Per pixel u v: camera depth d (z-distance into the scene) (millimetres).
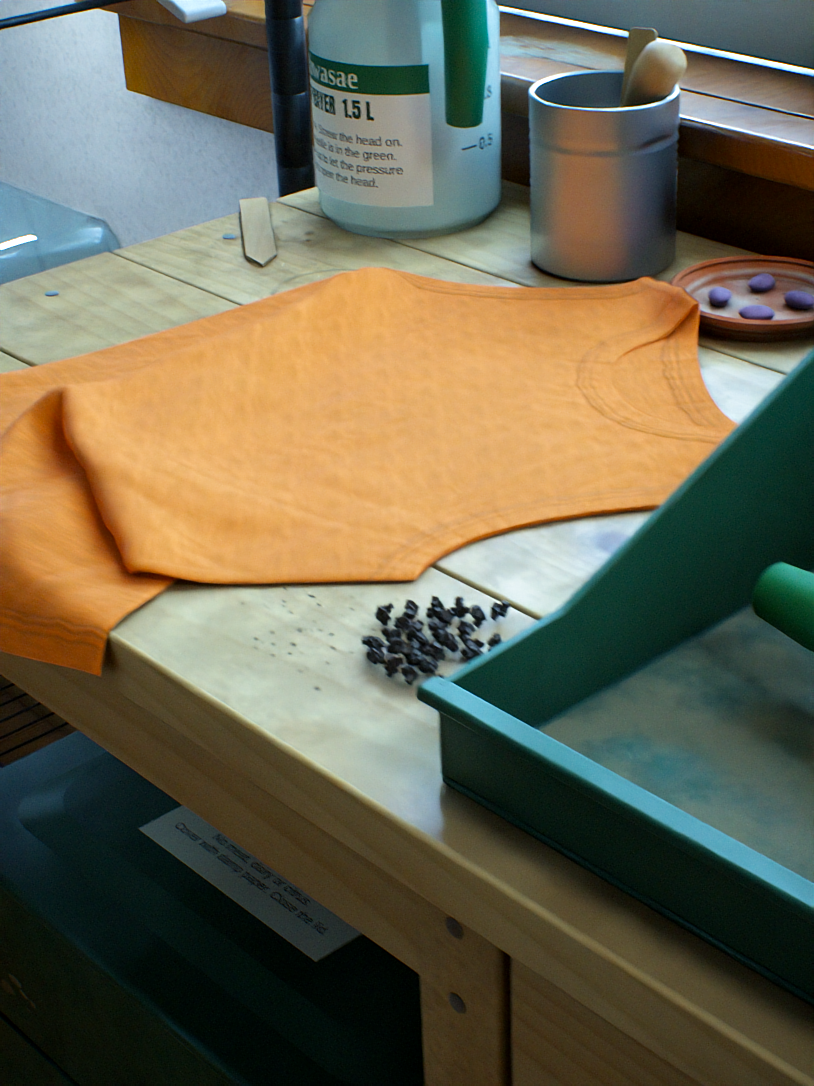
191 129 1544
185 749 790
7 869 1003
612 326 1003
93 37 1605
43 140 1727
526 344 986
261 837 767
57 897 981
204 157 1544
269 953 925
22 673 889
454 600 764
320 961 918
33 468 863
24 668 886
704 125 1074
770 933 551
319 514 828
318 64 1119
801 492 742
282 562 791
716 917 567
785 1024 544
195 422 897
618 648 693
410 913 700
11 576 790
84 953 946
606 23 1267
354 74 1099
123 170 1643
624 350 974
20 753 2086
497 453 874
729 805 629
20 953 1019
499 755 622
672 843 559
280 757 682
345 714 694
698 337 993
